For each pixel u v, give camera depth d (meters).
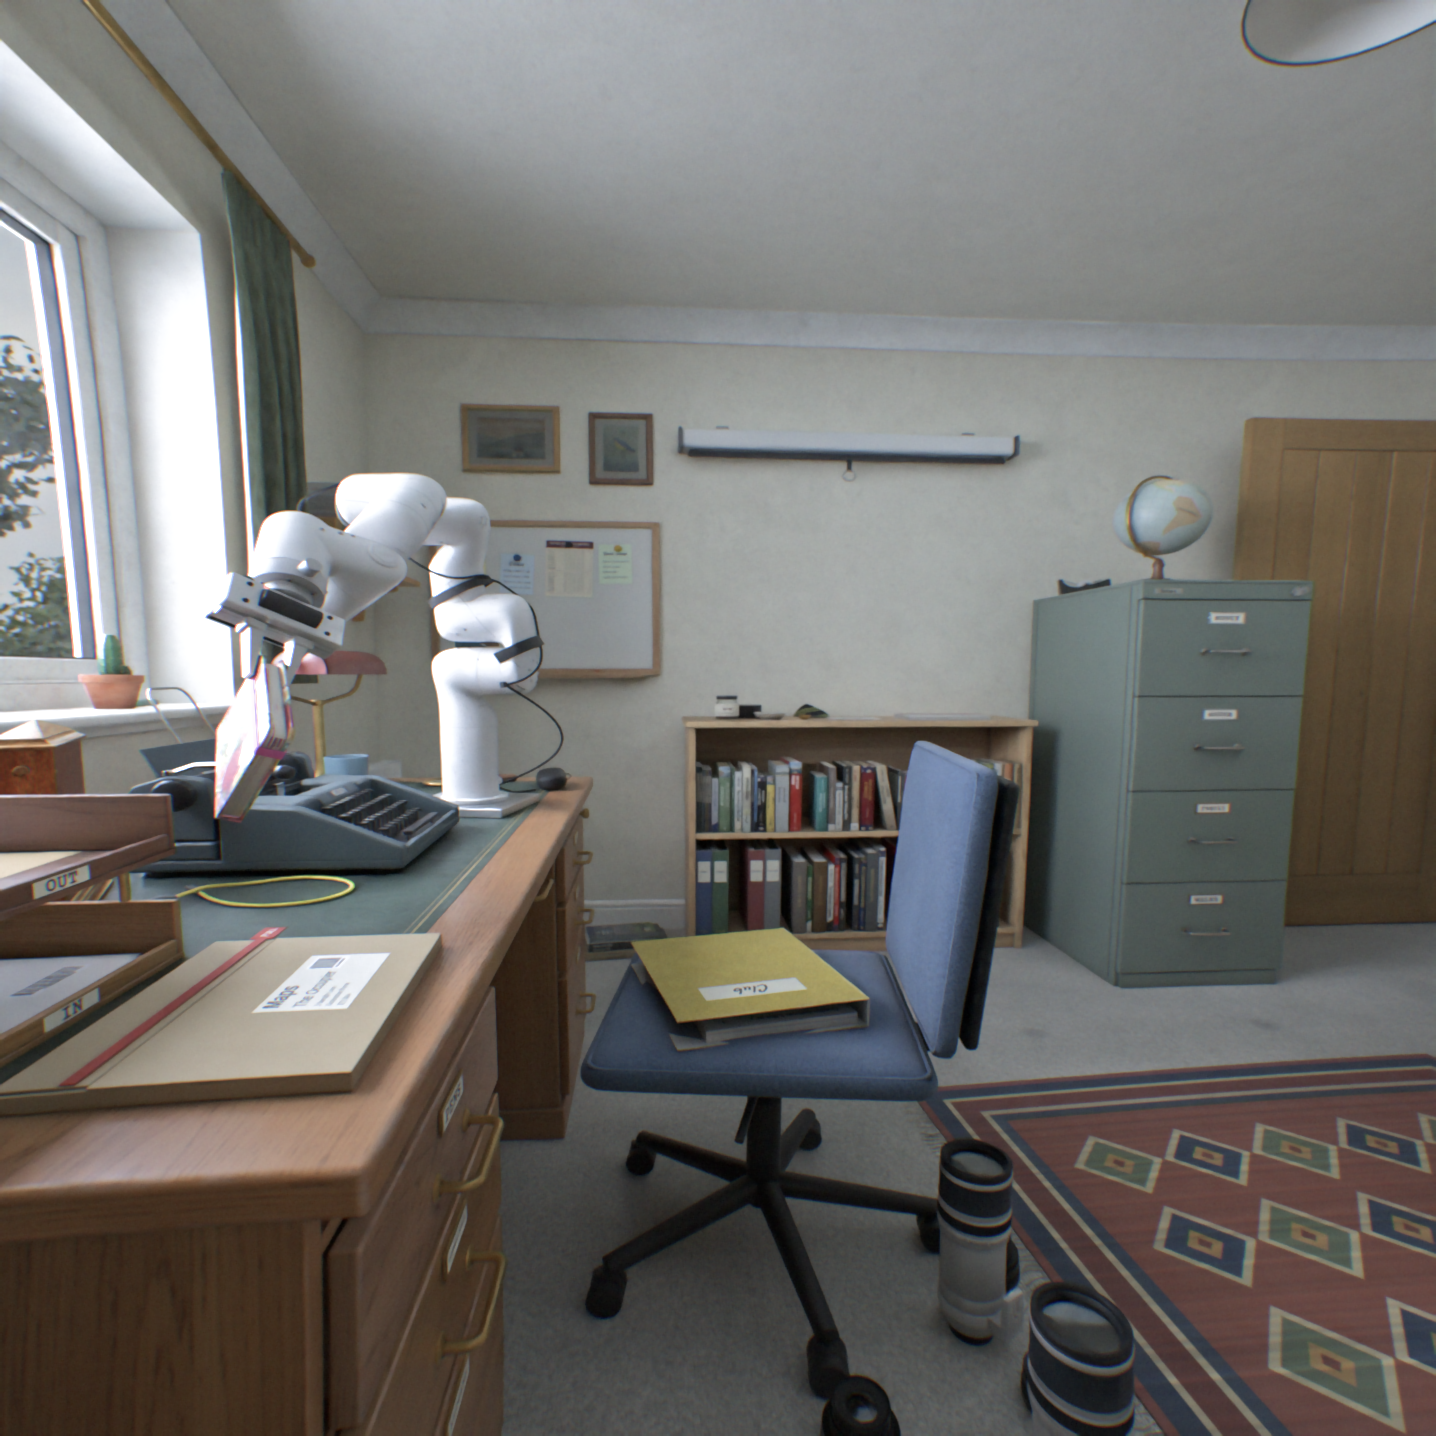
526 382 2.529
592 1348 1.032
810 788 2.547
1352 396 2.722
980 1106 1.597
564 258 2.172
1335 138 1.730
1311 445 2.564
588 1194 1.331
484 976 0.655
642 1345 1.036
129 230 1.597
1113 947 2.220
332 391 2.240
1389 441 2.590
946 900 0.974
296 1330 0.417
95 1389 0.413
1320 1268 1.180
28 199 1.433
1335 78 1.569
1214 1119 1.553
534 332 2.502
